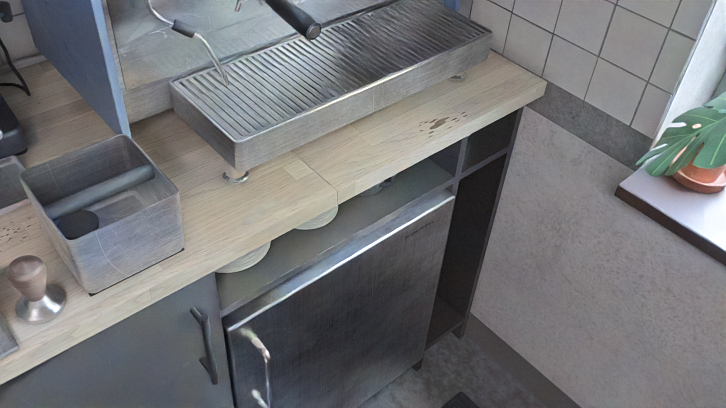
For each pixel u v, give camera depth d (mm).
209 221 975
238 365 1168
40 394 876
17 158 1034
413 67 1108
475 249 1684
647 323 1387
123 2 920
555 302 1578
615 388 1543
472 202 1616
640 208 1158
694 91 1189
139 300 878
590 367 1579
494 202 1555
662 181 1185
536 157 1433
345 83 1063
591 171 1335
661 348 1386
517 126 1416
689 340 1322
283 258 1164
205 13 1017
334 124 1051
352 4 1215
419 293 1511
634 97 1183
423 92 1258
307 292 1187
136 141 1100
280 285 1166
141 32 963
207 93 1020
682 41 1074
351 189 1064
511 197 1545
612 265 1395
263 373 1241
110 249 831
